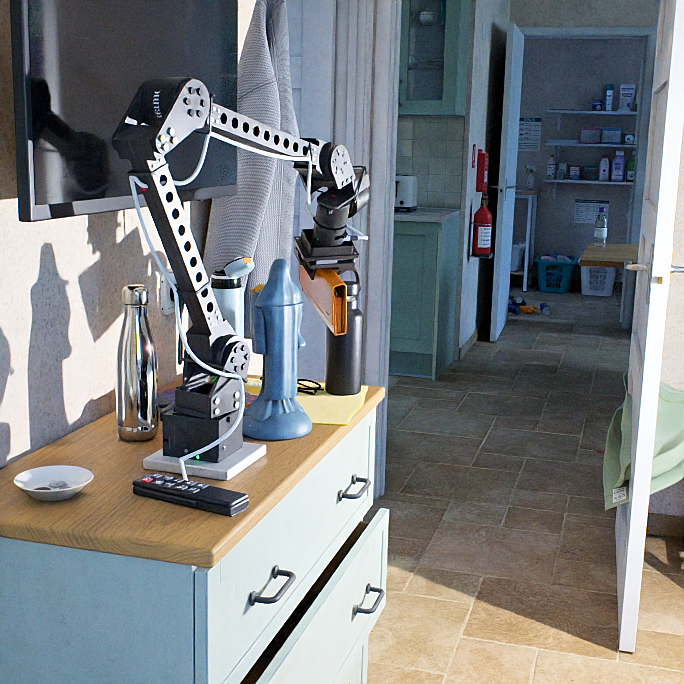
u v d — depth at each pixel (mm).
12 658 1395
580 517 3655
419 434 4622
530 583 3103
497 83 6841
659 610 2946
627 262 2575
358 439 1995
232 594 1387
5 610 1383
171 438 1559
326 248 1816
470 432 4673
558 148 9141
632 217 7176
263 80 2122
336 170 1741
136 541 1287
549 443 4535
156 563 1301
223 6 1879
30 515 1358
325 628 1736
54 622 1364
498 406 5140
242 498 1388
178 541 1284
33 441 1655
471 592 3030
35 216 1346
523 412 5039
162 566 1300
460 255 6045
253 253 2172
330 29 3374
